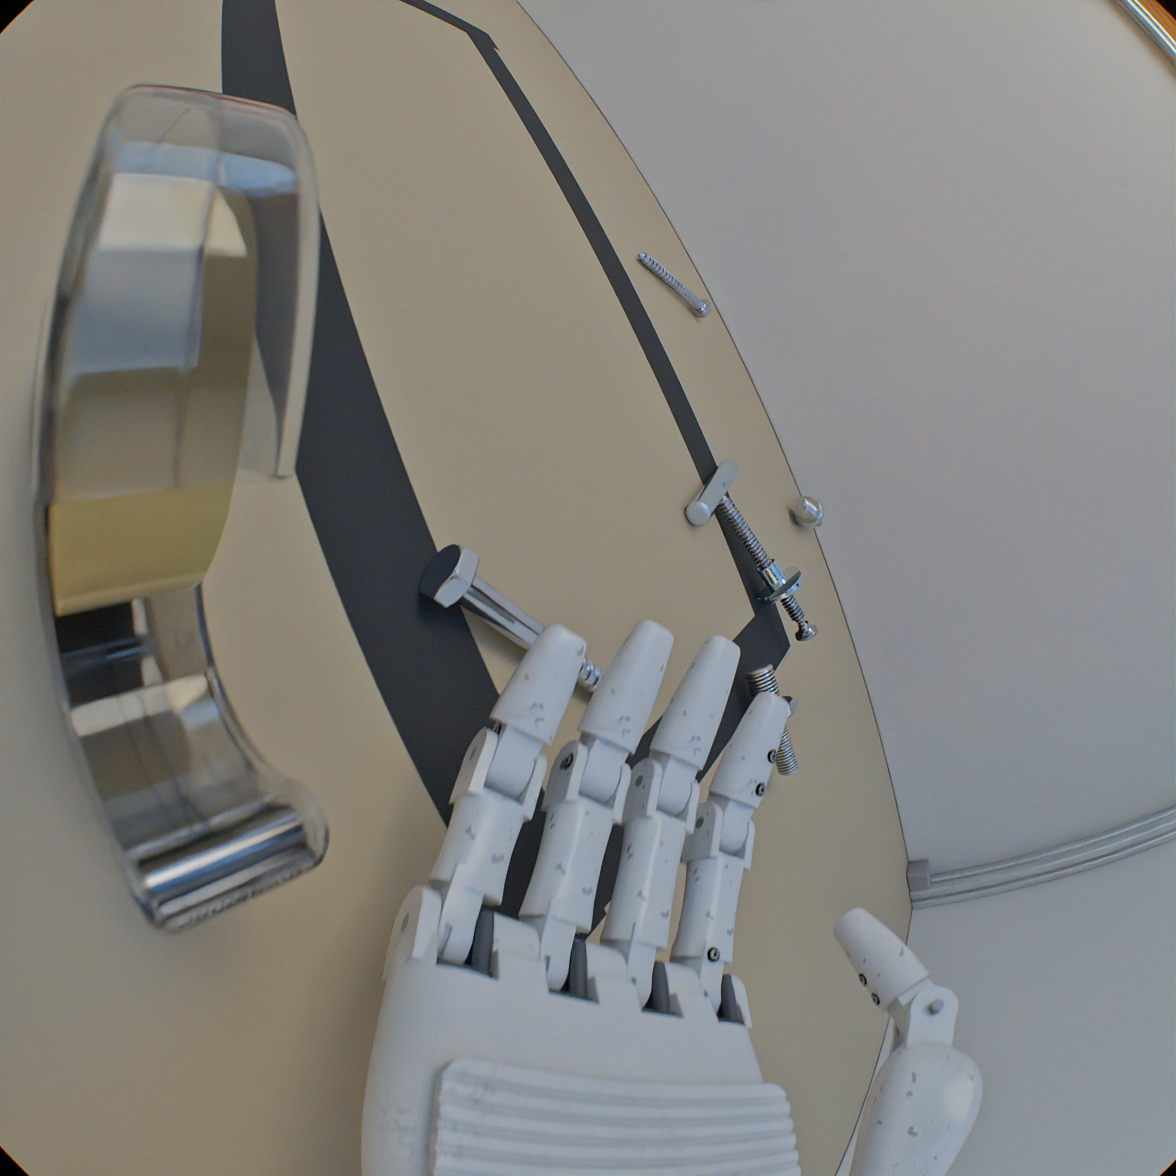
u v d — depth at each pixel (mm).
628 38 478
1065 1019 281
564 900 102
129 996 64
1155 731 396
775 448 540
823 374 518
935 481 489
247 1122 67
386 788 135
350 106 188
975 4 255
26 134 59
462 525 184
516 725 114
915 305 450
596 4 472
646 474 298
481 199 254
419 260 202
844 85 394
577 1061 70
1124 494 381
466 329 214
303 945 102
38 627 76
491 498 199
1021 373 413
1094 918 368
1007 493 453
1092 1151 117
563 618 211
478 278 231
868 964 102
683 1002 95
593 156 431
